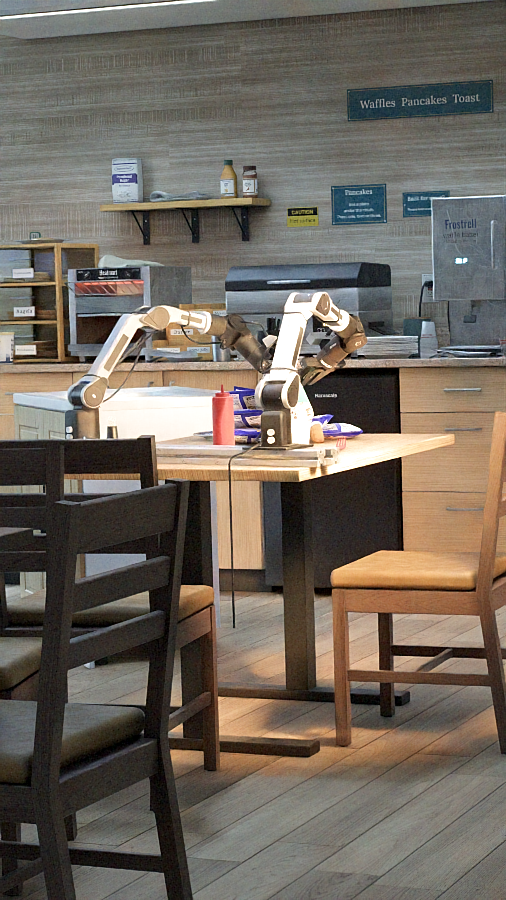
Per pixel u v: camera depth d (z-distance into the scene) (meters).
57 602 3.368
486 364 7.954
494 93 8.634
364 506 8.204
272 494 8.351
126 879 4.387
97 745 3.628
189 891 3.786
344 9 8.746
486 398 7.995
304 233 9.002
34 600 5.161
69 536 3.353
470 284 8.160
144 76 9.235
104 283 8.834
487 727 5.790
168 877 3.774
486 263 8.129
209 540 5.599
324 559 8.286
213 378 8.427
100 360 5.673
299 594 6.216
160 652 3.746
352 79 8.866
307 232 8.996
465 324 8.379
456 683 5.483
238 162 9.094
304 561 6.203
